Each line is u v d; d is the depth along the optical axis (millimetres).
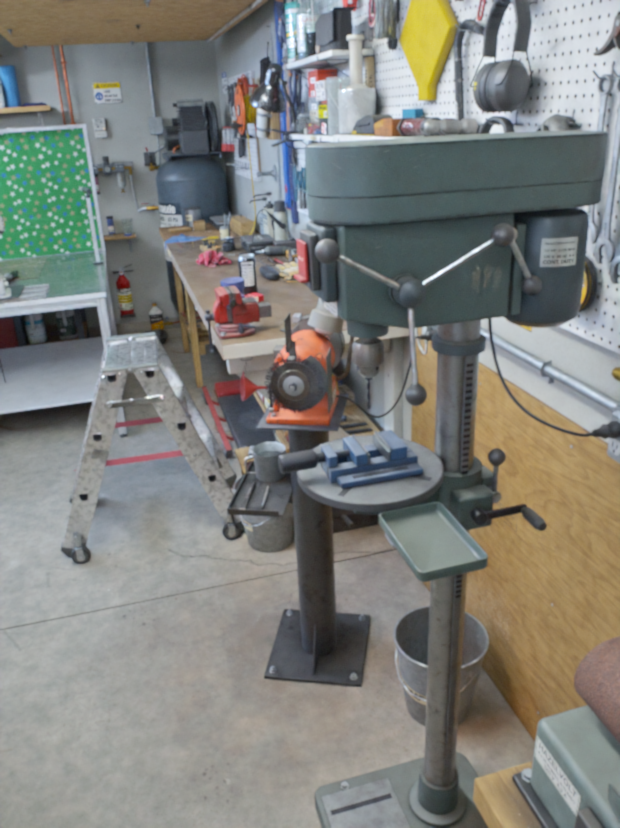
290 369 1691
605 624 1463
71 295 3438
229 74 4650
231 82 4497
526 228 1100
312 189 1008
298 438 1886
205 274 3064
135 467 3463
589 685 659
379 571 2595
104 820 1703
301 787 1769
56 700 2074
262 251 3378
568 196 1049
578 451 1468
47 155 4312
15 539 2903
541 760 702
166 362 2927
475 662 1794
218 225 4733
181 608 2448
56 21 3332
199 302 2604
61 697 2084
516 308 1128
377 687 2070
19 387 3928
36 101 4851
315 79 2514
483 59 1566
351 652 2194
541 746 698
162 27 3789
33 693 2103
